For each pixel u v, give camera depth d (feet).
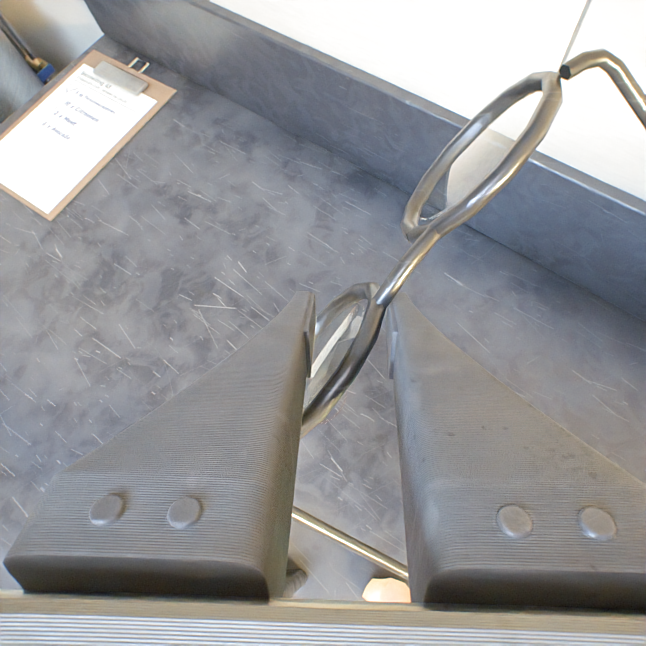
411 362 0.304
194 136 1.994
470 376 0.288
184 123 2.026
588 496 0.208
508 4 1.065
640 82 1.026
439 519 0.203
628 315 1.553
